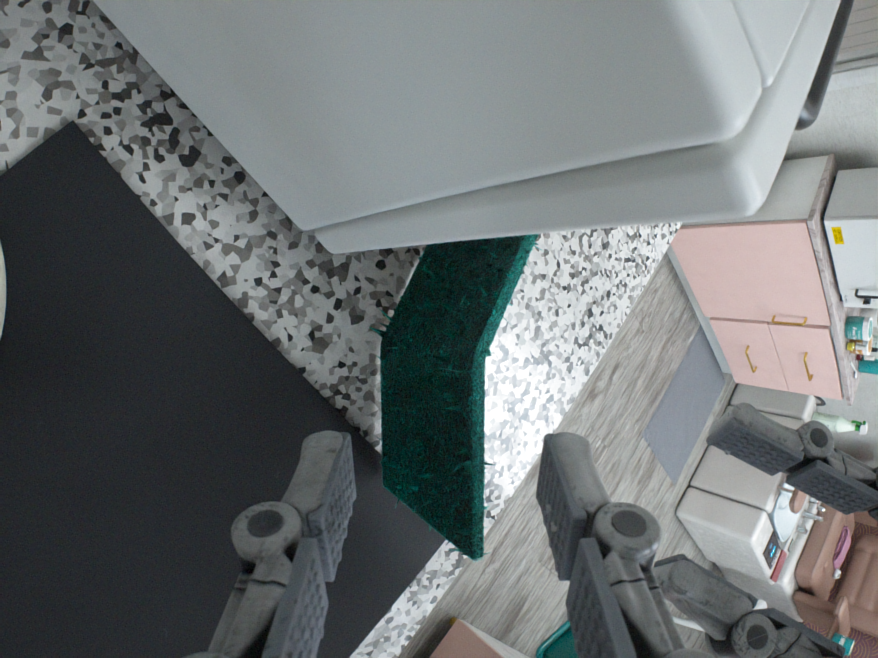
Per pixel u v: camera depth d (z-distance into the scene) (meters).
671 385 2.025
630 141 0.076
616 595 0.093
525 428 0.319
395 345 0.236
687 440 2.146
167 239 0.194
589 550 0.104
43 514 0.172
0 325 0.158
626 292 0.368
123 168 0.185
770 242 1.501
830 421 2.010
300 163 0.160
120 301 0.186
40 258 0.168
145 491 0.195
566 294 0.331
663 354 1.979
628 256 0.367
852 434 2.435
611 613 0.089
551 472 0.133
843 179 1.402
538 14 0.068
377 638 0.268
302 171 0.164
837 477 0.171
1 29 0.152
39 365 0.170
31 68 0.160
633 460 1.921
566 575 0.122
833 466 0.173
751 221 1.515
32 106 0.162
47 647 0.171
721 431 0.193
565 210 0.102
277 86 0.129
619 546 0.104
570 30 0.067
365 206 0.155
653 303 1.911
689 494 2.151
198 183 0.202
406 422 0.224
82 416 0.180
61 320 0.174
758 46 0.066
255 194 0.216
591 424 1.750
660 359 1.969
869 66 1.190
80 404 0.179
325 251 0.237
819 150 1.504
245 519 0.109
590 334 0.348
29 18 0.157
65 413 0.176
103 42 0.174
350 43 0.098
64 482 0.176
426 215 0.141
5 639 0.162
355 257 0.246
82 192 0.174
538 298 0.317
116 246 0.183
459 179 0.113
